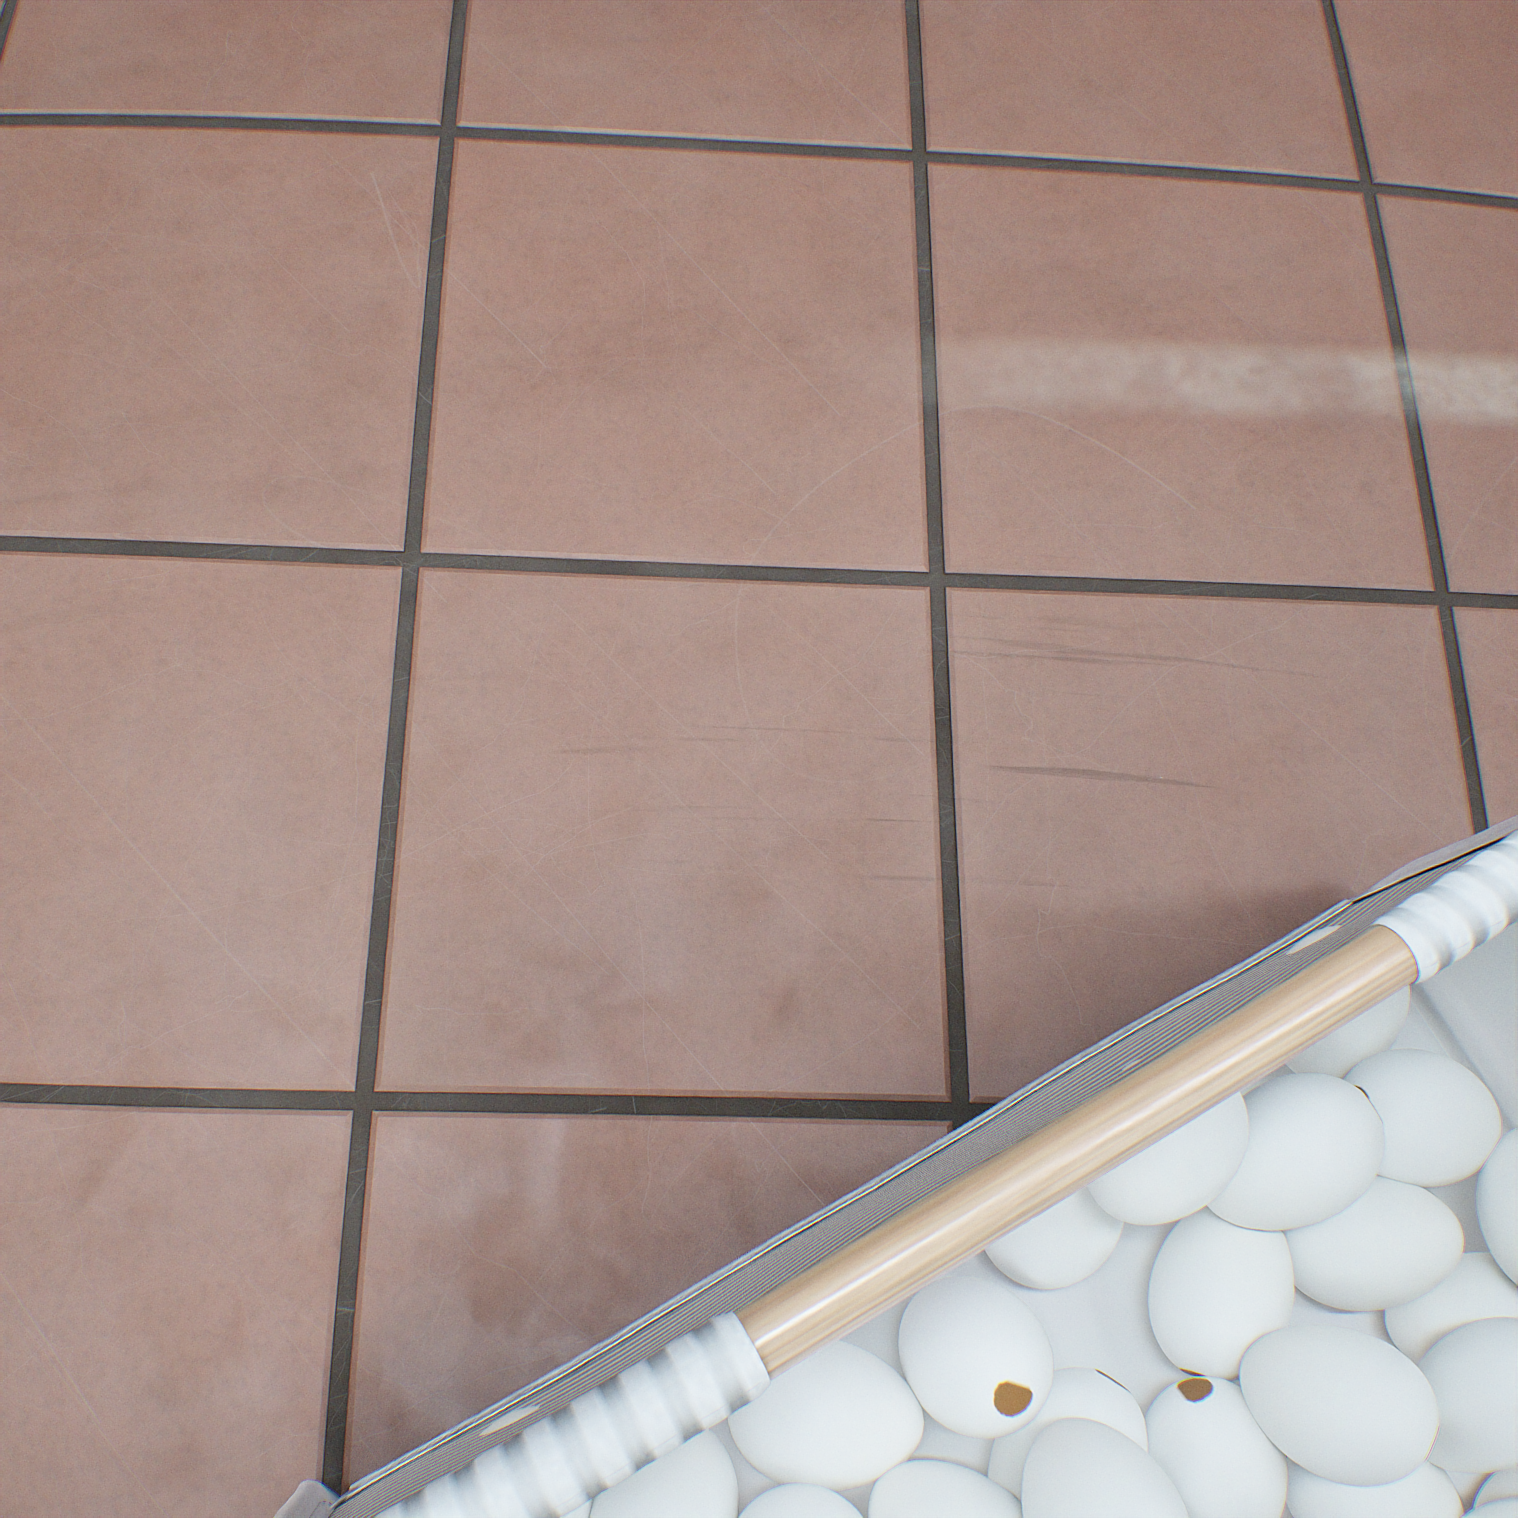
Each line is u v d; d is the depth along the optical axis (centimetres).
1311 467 61.4
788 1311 29.0
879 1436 43.6
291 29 65.8
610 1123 50.9
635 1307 49.0
